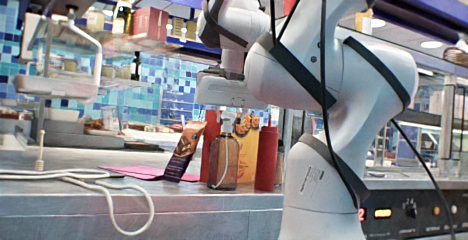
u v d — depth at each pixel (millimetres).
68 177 993
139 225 836
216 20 863
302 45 525
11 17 4930
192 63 6937
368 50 535
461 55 2168
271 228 1023
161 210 862
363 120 531
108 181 989
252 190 1063
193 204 903
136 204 832
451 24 2479
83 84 1315
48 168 1137
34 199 728
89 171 1125
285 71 530
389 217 1306
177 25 3737
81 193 785
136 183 1000
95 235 788
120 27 2074
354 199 527
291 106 564
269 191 1072
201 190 980
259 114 7712
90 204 782
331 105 546
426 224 1423
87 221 780
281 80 533
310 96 543
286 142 1378
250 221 987
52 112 1820
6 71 4914
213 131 1133
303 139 565
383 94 536
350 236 524
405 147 5968
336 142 532
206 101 1028
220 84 1027
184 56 4155
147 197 834
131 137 2377
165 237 868
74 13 1550
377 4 2292
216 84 1024
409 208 1354
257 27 896
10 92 4942
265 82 539
